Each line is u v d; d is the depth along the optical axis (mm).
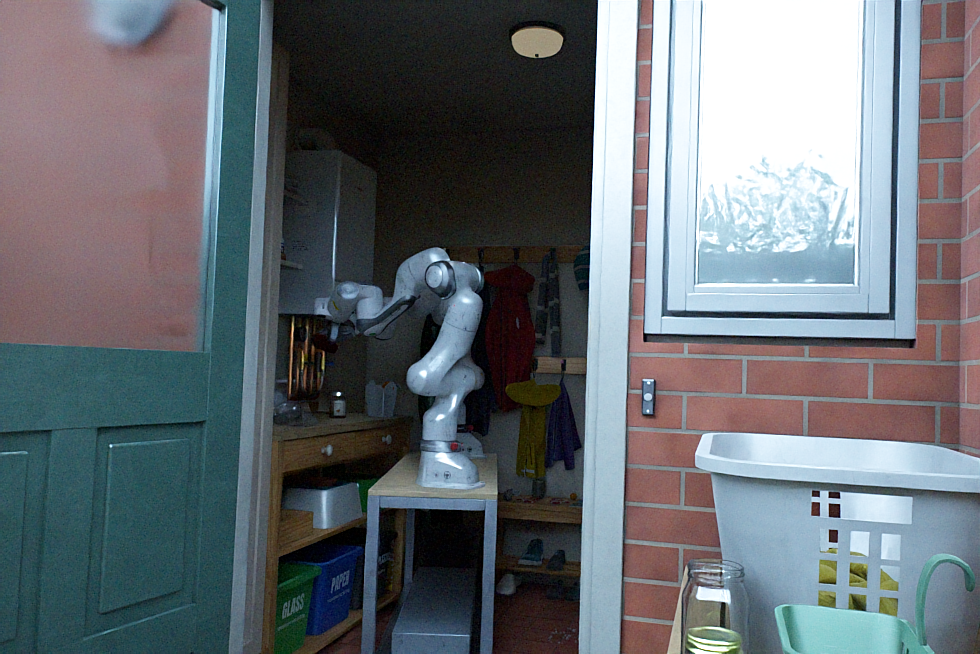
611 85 1678
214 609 1803
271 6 2045
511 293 4239
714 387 1605
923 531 961
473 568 3425
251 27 1884
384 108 4090
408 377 2541
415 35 3185
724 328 1615
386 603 3607
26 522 1422
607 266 1660
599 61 1702
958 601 968
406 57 3412
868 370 1532
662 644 1606
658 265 1657
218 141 1805
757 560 1026
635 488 1636
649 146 1675
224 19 1817
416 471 2892
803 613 935
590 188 4236
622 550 1625
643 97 1673
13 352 1385
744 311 1598
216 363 1797
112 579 1572
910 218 1536
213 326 1788
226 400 1826
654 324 1653
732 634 933
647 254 1664
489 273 4203
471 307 2514
